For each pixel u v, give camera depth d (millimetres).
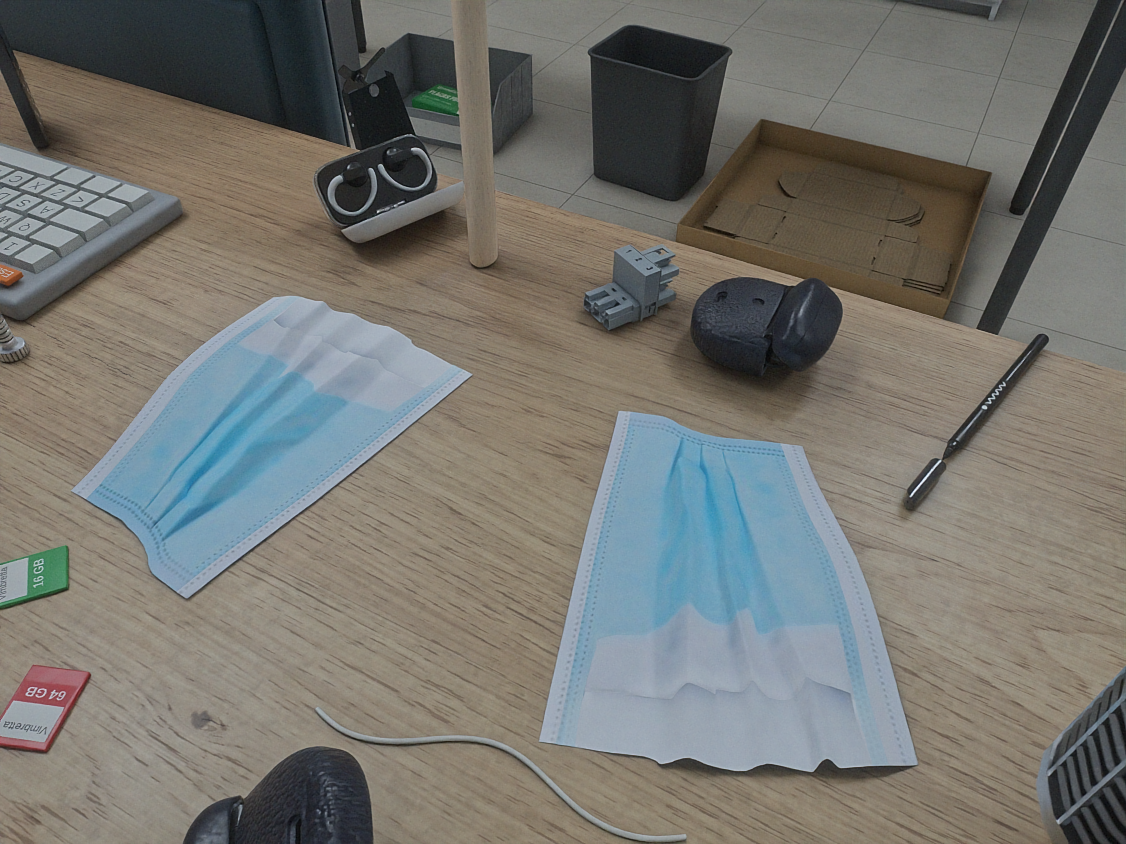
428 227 568
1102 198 2049
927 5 2945
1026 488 414
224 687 335
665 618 355
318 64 649
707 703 328
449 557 380
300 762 262
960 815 305
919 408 452
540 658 346
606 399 454
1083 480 418
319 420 435
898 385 465
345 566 376
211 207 582
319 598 364
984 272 1824
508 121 2178
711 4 2919
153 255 541
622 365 473
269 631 352
